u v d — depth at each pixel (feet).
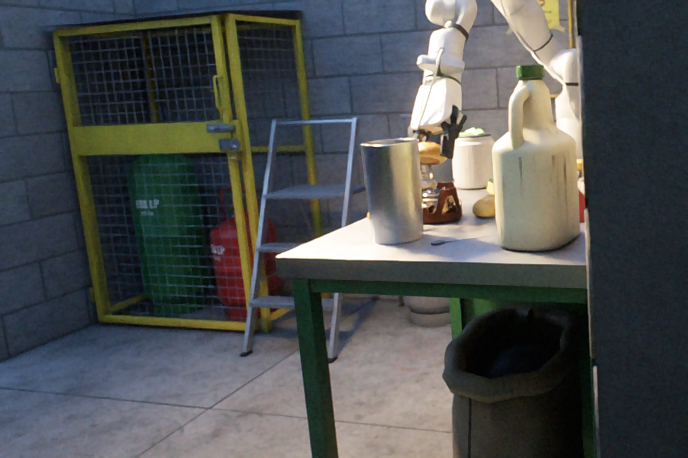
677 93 2.370
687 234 2.442
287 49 11.129
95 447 7.093
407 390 8.025
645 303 2.526
